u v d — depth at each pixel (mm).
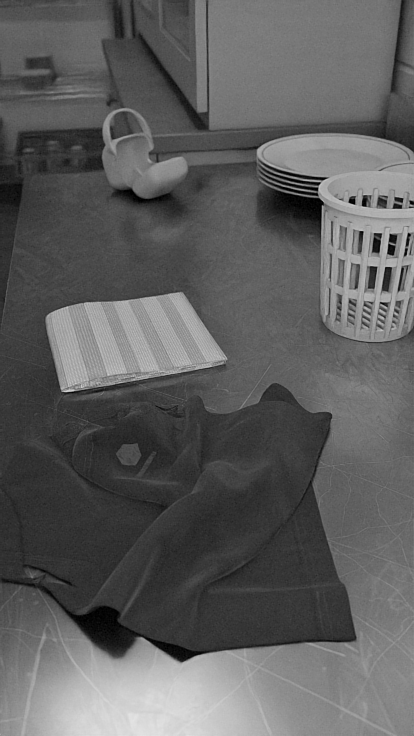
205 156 1214
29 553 444
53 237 900
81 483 491
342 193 675
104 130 999
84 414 574
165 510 431
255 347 660
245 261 829
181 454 500
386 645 387
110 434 495
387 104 1221
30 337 682
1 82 3552
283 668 376
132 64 1765
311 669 375
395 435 545
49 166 3359
